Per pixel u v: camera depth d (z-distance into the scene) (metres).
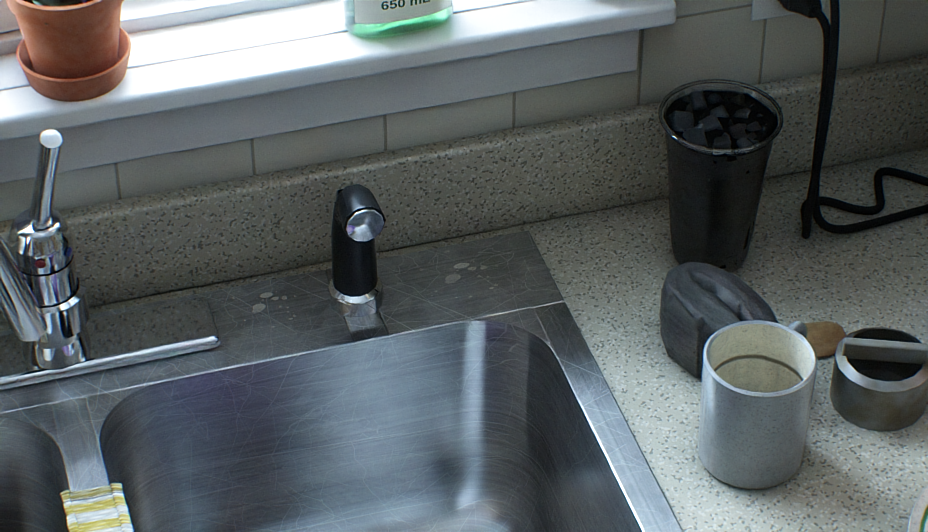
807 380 1.612
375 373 1.806
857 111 1.933
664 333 1.771
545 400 1.811
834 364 1.721
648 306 1.823
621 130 1.869
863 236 1.892
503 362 1.825
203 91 1.699
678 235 1.837
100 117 1.686
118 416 1.735
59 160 1.732
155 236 1.794
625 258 1.869
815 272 1.856
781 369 1.677
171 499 1.815
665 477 1.675
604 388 1.743
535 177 1.873
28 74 1.672
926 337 1.794
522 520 1.884
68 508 1.641
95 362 1.749
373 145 1.823
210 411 1.778
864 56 1.919
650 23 1.784
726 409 1.621
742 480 1.656
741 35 1.866
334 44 1.736
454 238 1.889
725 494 1.661
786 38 1.882
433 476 1.885
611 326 1.804
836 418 1.723
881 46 1.918
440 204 1.860
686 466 1.683
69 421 1.713
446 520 1.894
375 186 1.829
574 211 1.908
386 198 1.840
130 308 1.814
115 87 1.693
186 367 1.760
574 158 1.873
